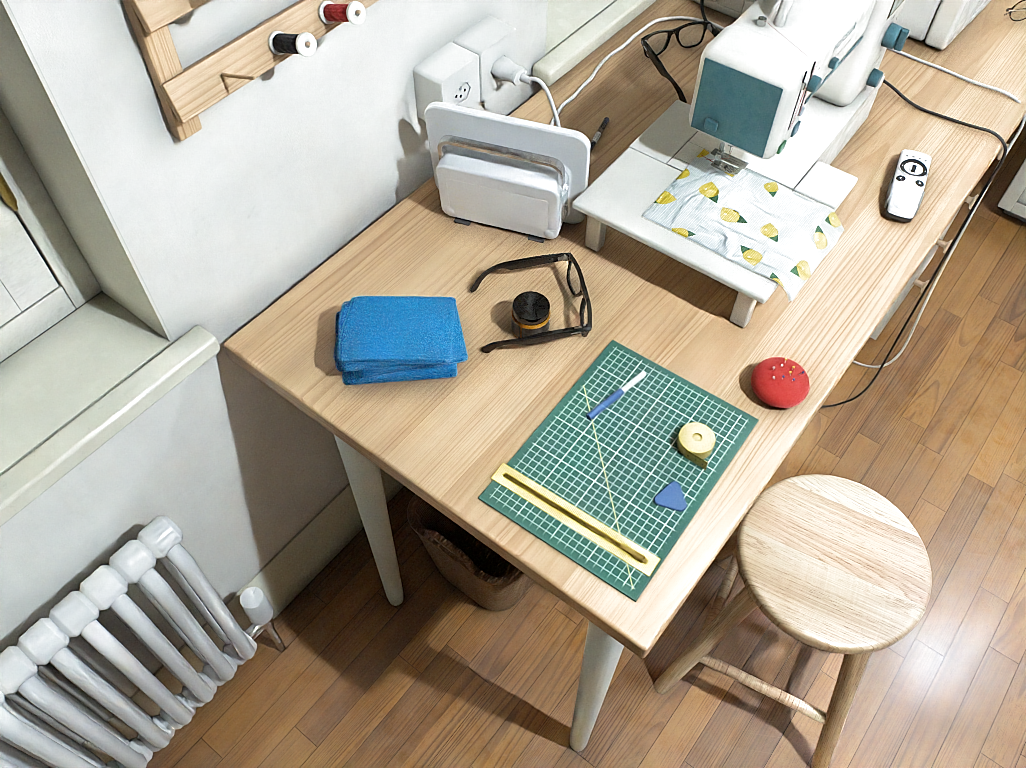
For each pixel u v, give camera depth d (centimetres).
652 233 118.6
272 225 117.3
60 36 80.8
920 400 206.9
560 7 158.6
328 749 160.2
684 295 123.9
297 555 169.1
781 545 135.9
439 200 134.7
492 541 102.1
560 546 101.0
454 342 115.0
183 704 147.5
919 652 171.8
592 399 113.0
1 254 103.1
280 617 174.6
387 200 135.4
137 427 116.4
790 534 137.0
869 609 129.9
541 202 122.4
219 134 101.9
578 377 115.4
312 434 153.4
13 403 107.3
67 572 120.1
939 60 157.1
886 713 165.0
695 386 114.3
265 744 160.6
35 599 117.7
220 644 162.0
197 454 129.9
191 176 101.8
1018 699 166.7
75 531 117.1
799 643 172.6
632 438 109.6
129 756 134.0
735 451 108.6
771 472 107.5
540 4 141.5
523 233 130.8
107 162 91.8
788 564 134.1
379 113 123.2
